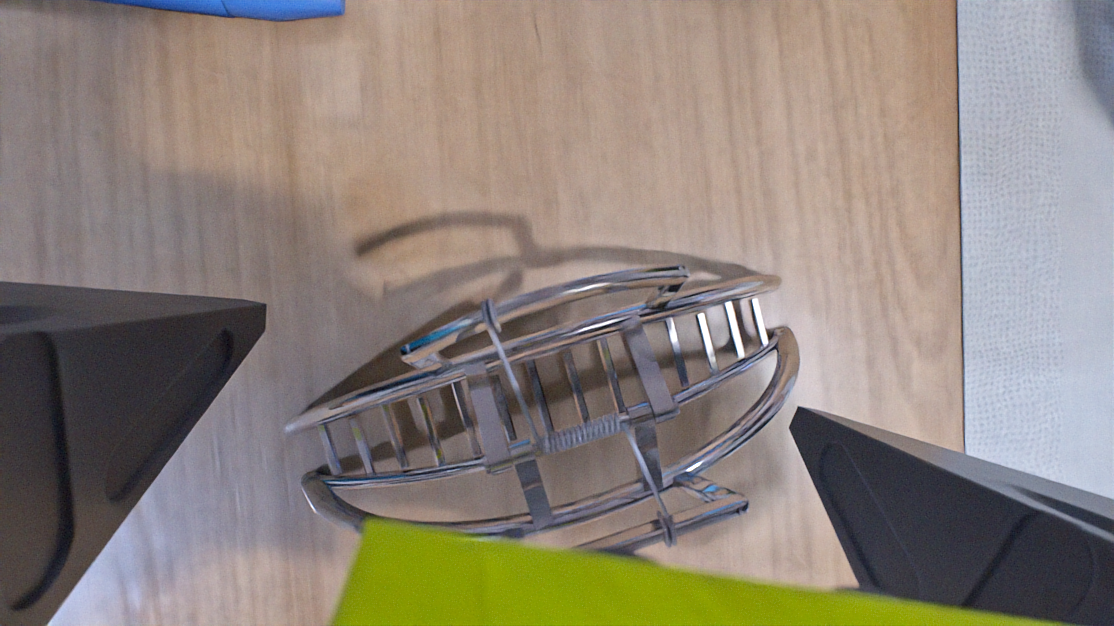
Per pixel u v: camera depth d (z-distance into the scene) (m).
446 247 0.127
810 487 0.141
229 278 0.122
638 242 0.132
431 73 0.124
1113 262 0.146
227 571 0.126
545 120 0.127
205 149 0.120
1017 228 0.142
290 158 0.122
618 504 0.093
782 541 0.141
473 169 0.126
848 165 0.137
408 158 0.125
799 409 0.113
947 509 0.075
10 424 0.051
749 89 0.132
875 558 0.087
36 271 0.117
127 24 0.116
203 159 0.120
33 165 0.116
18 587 0.056
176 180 0.119
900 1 0.135
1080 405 0.147
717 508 0.086
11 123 0.115
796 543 0.141
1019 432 0.146
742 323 0.136
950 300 0.142
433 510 0.130
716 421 0.137
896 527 0.083
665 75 0.130
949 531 0.074
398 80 0.123
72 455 0.059
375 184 0.124
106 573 0.123
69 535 0.062
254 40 0.119
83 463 0.061
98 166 0.117
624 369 0.133
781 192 0.135
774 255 0.136
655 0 0.129
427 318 0.127
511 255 0.129
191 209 0.120
